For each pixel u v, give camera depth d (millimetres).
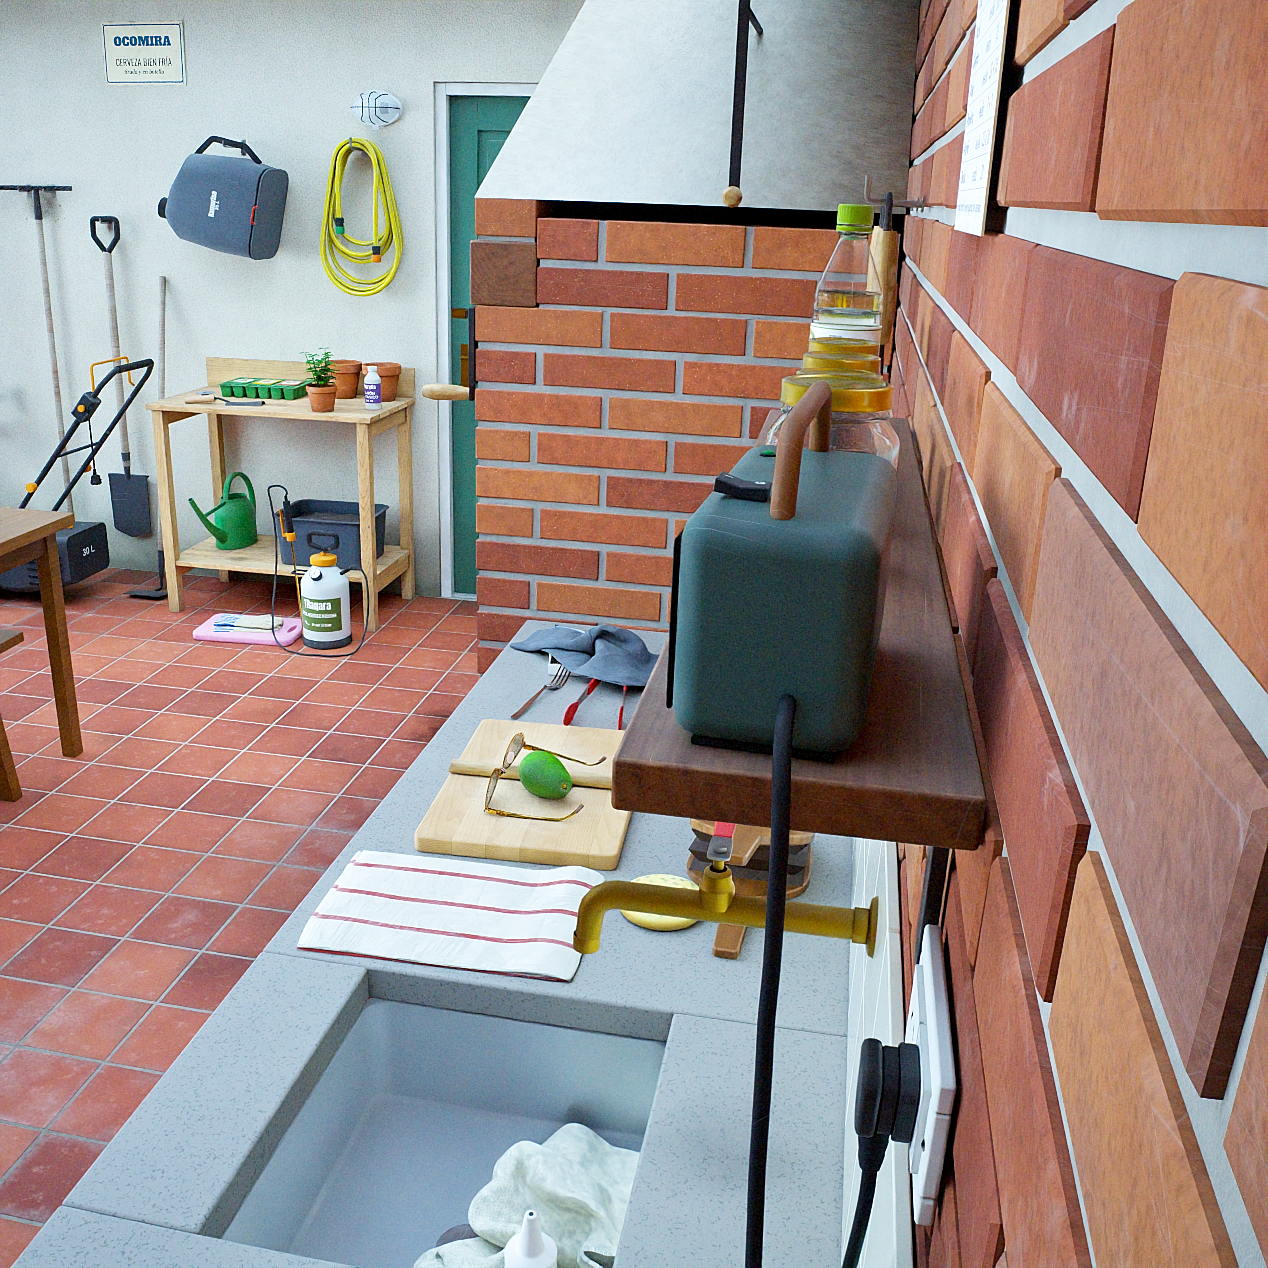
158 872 3081
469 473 5077
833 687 480
